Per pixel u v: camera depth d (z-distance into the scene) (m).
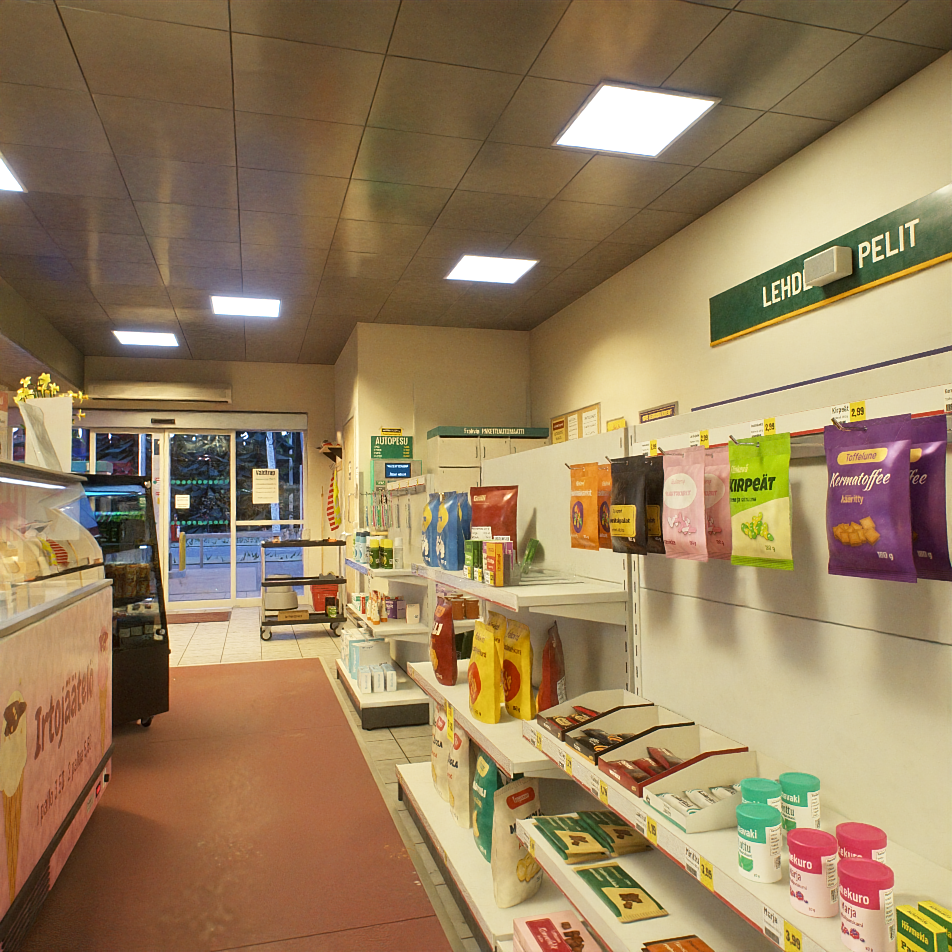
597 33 3.011
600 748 1.481
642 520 1.460
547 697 1.929
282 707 4.412
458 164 4.128
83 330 7.655
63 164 4.055
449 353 7.743
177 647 6.485
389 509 4.496
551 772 1.819
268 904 2.184
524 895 1.895
